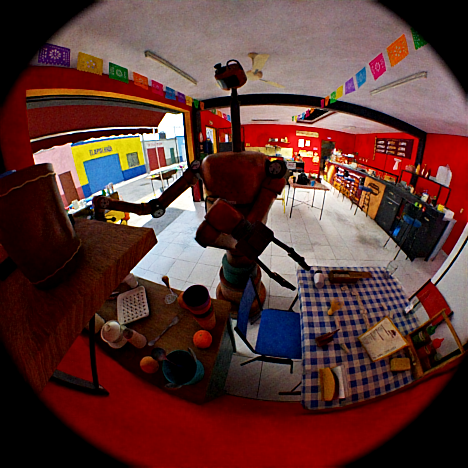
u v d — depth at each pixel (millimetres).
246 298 710
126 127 2334
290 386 678
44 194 51
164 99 1934
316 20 390
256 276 1179
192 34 653
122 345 350
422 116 1026
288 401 575
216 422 137
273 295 1485
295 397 592
